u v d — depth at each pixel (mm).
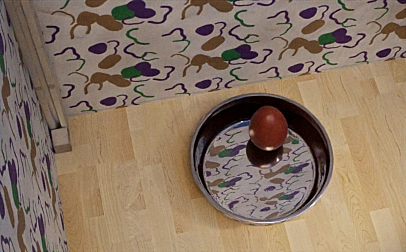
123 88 1141
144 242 1093
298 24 1085
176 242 1094
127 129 1175
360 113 1194
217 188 1126
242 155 1151
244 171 1139
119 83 1125
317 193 1076
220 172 1138
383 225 1110
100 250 1086
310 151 1155
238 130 1170
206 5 997
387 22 1131
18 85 865
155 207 1118
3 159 664
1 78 739
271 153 1153
